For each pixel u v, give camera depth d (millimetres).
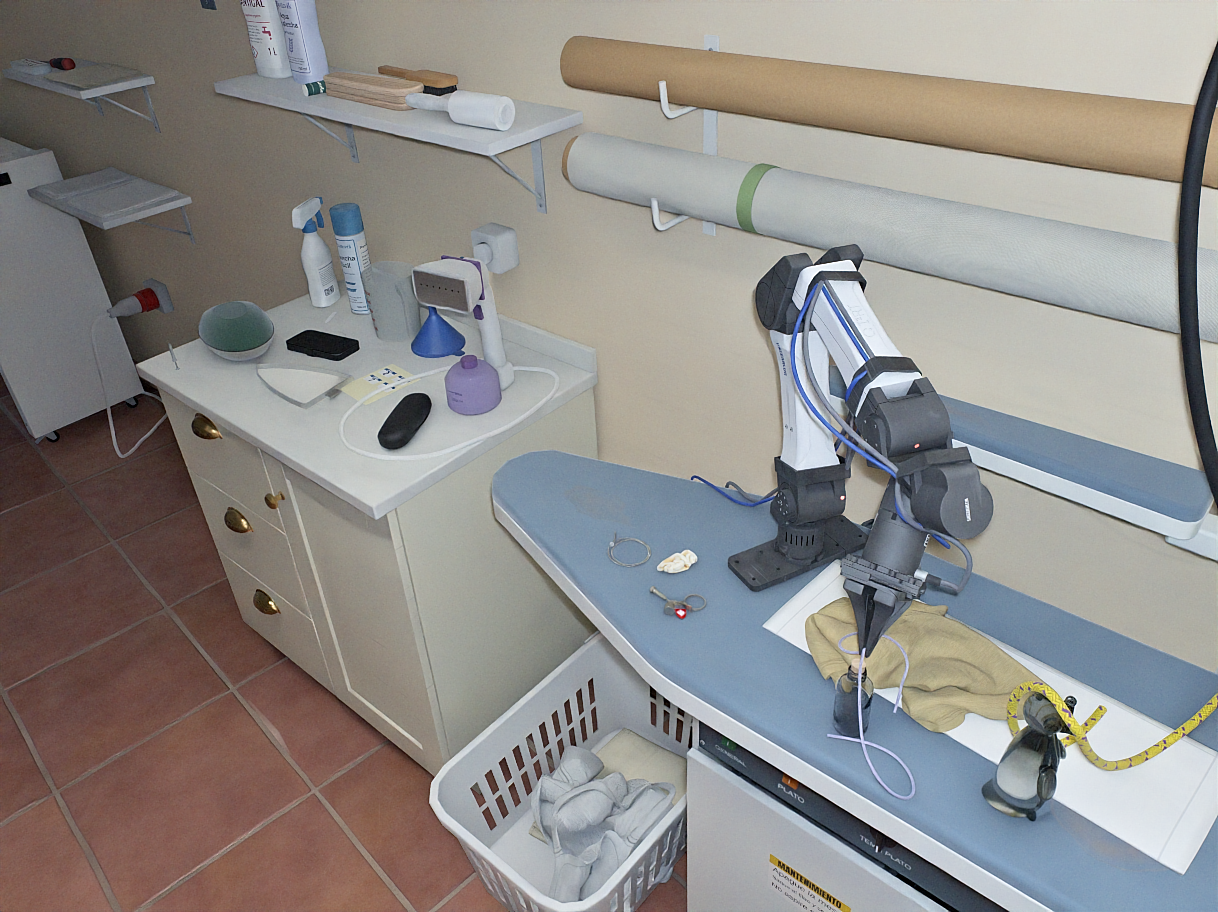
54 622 2609
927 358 1371
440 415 1758
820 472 1185
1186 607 1284
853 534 1330
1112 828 949
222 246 2738
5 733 2291
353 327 2089
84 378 3377
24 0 2861
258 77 1939
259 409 1811
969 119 1086
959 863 963
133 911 1895
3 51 3153
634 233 1641
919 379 971
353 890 1904
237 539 2158
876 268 1359
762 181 1304
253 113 2292
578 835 1868
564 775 1929
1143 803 970
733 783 1349
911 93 1125
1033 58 1100
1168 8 994
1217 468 949
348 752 2188
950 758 1029
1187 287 874
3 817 2093
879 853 1226
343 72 1769
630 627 1220
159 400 3606
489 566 1824
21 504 3089
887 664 1114
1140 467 1156
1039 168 1150
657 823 1810
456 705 1896
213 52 2285
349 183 2155
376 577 1742
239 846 2001
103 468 3240
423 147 1918
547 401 1783
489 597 1858
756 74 1248
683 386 1734
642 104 1503
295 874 1940
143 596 2679
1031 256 1093
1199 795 974
